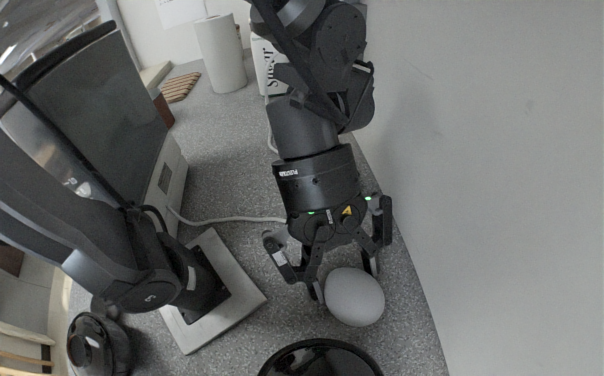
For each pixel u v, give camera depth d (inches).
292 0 3.75
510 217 4.39
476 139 5.40
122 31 23.81
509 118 3.99
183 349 7.59
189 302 7.70
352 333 8.63
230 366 7.56
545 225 3.19
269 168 15.47
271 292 10.14
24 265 36.11
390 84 9.83
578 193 2.25
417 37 6.65
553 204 2.96
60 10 77.42
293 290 10.19
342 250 11.47
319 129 6.76
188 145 17.72
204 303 8.74
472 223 6.05
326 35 4.79
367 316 7.45
